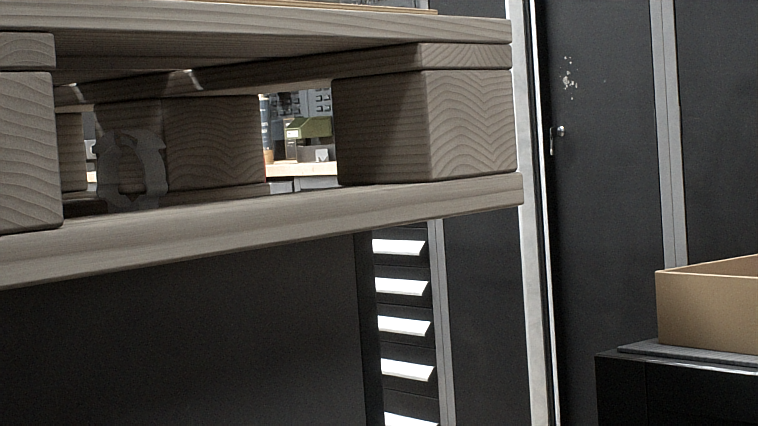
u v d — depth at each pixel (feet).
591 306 9.819
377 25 3.209
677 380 2.993
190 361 3.033
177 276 3.005
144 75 4.000
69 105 4.219
